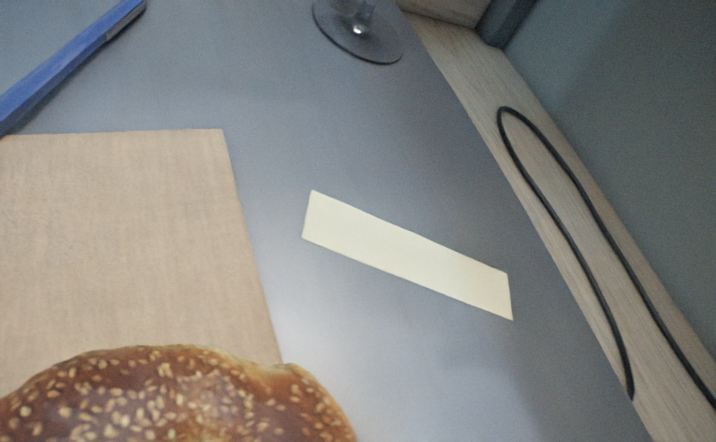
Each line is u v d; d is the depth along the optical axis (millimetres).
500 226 216
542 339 183
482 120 424
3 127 119
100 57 161
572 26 487
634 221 447
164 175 140
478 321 172
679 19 386
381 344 146
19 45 147
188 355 92
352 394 131
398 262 170
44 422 68
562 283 214
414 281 168
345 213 172
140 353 86
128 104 155
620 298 362
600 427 169
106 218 122
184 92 171
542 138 463
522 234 221
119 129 147
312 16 252
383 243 172
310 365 131
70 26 163
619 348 317
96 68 157
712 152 374
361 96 225
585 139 491
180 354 91
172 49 182
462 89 444
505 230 216
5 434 65
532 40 541
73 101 144
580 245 379
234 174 159
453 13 530
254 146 171
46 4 164
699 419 316
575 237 383
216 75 185
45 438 67
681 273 407
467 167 232
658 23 403
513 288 194
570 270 348
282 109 192
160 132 149
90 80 153
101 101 150
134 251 121
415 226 187
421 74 270
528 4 521
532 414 157
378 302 156
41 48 150
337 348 138
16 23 152
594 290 347
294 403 97
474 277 185
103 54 163
